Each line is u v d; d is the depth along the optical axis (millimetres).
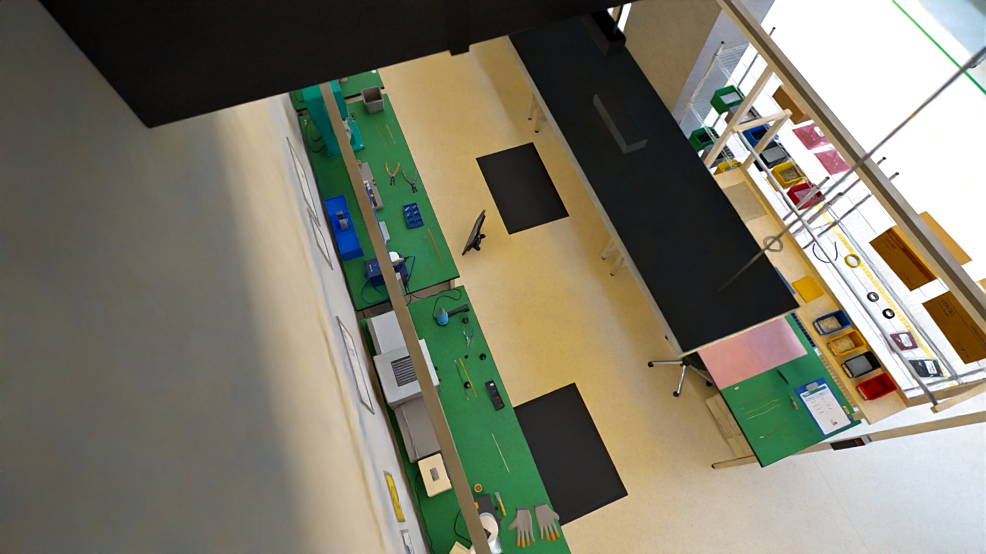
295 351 1471
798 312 3099
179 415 696
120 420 565
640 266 1173
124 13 753
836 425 3272
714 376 3386
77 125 690
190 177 1078
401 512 2440
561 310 4357
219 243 1120
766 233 3319
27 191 541
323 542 1128
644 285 1161
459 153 4998
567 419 3979
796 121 3281
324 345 1964
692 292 1149
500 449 3170
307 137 4106
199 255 975
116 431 552
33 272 508
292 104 4351
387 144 4095
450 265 3673
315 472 1253
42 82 641
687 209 1238
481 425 3226
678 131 1335
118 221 711
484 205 4764
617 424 3982
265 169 1997
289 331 1482
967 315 2592
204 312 905
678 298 1143
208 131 1348
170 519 594
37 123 601
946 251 2173
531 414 3989
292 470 1086
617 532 3675
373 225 2161
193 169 1116
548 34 1467
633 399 4064
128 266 697
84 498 473
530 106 5009
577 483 3792
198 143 1221
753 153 2902
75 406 502
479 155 4994
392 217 3824
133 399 603
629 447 3914
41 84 637
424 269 3656
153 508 570
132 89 858
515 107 5249
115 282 651
